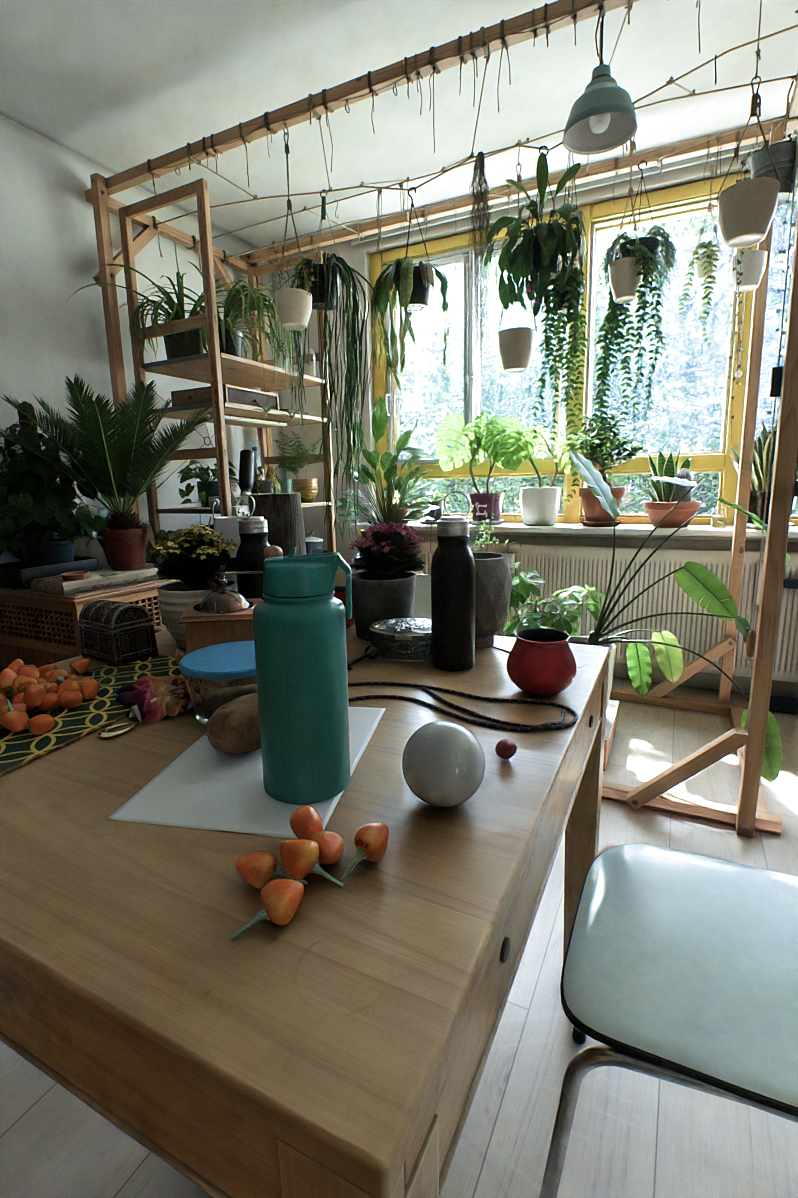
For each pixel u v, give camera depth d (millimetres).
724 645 2458
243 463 2749
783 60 1906
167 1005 335
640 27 1761
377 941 380
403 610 1102
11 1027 416
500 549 3059
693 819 1751
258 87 2004
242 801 554
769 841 1633
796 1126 905
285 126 1973
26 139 2187
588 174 2210
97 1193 839
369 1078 291
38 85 1951
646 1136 900
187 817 528
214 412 2367
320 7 1665
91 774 613
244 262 3189
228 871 453
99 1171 867
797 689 2650
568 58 1893
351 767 616
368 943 379
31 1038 404
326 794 551
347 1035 314
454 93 2061
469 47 1640
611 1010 635
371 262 3277
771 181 1370
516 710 760
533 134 2320
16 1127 930
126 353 2659
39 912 411
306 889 431
